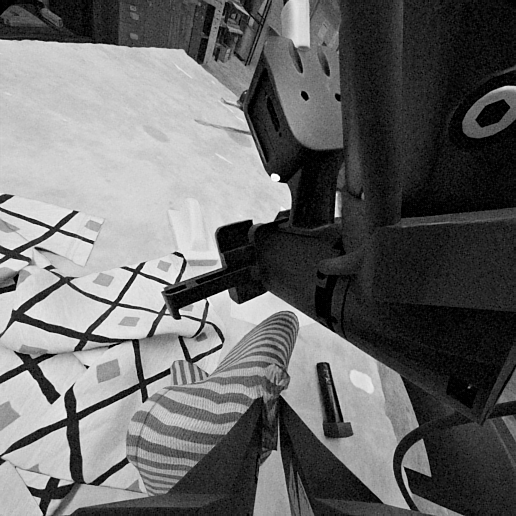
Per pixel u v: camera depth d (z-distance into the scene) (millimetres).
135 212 349
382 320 60
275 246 117
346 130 51
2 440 168
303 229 103
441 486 539
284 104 77
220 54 5152
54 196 292
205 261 357
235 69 5672
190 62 936
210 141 636
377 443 355
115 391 203
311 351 390
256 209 562
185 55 948
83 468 173
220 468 58
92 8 1608
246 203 552
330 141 85
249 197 578
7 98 340
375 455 341
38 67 413
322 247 92
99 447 183
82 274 257
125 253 301
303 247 100
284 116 77
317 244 95
